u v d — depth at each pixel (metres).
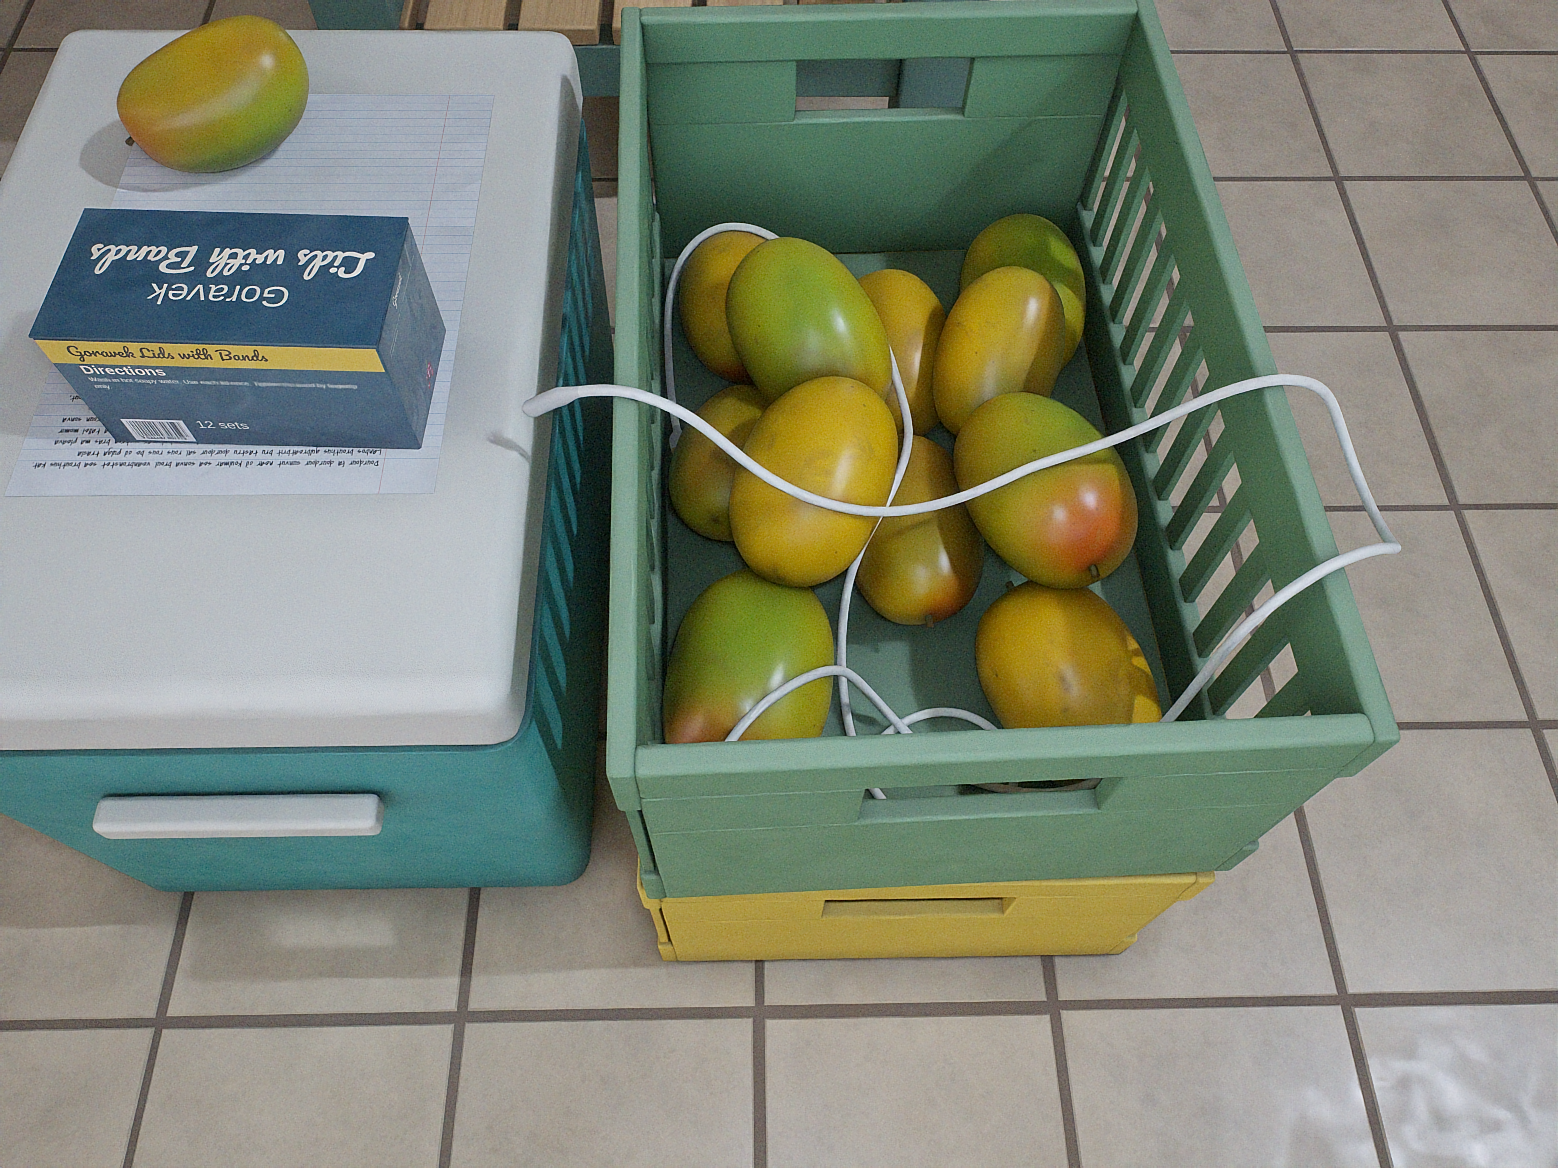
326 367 0.529
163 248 0.541
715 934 0.727
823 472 0.600
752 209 0.810
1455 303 1.116
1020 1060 0.777
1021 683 0.618
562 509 0.693
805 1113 0.759
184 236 0.545
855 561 0.660
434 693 0.524
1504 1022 0.794
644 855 0.560
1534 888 0.840
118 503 0.567
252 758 0.578
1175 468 0.670
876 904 0.702
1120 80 0.735
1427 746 0.892
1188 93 1.260
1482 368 1.077
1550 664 0.928
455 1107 0.759
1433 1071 0.778
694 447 0.681
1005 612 0.636
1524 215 1.176
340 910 0.818
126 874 0.776
